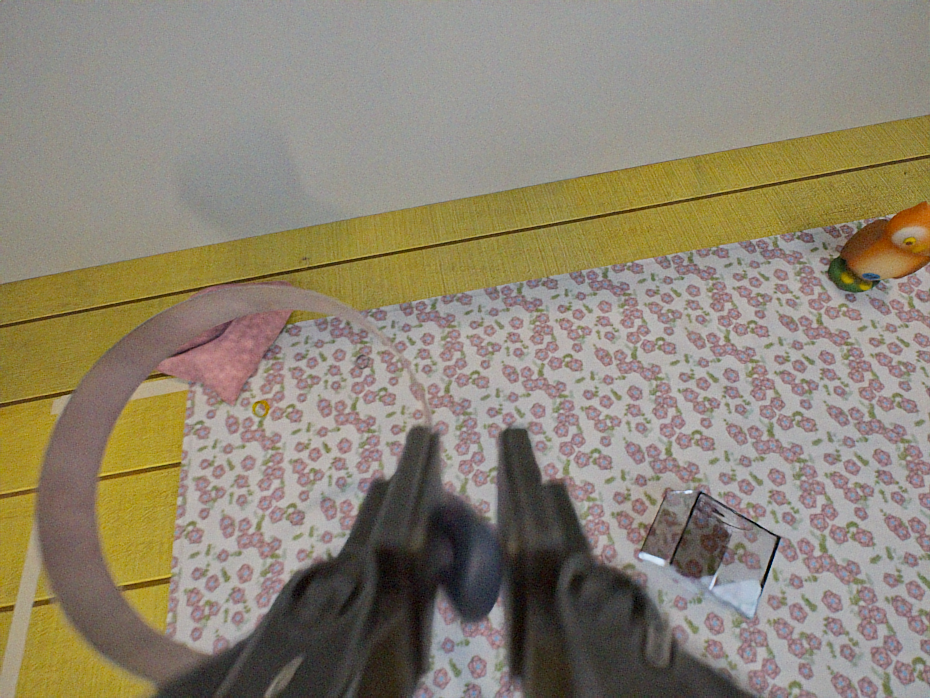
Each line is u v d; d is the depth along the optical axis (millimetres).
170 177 499
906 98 581
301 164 515
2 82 373
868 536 416
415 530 58
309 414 508
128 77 388
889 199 568
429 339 536
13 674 424
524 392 499
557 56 440
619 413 482
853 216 562
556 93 482
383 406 505
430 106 470
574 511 72
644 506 442
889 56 509
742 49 468
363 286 575
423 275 575
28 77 373
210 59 386
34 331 587
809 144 615
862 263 479
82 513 184
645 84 490
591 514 443
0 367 568
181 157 477
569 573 51
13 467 511
